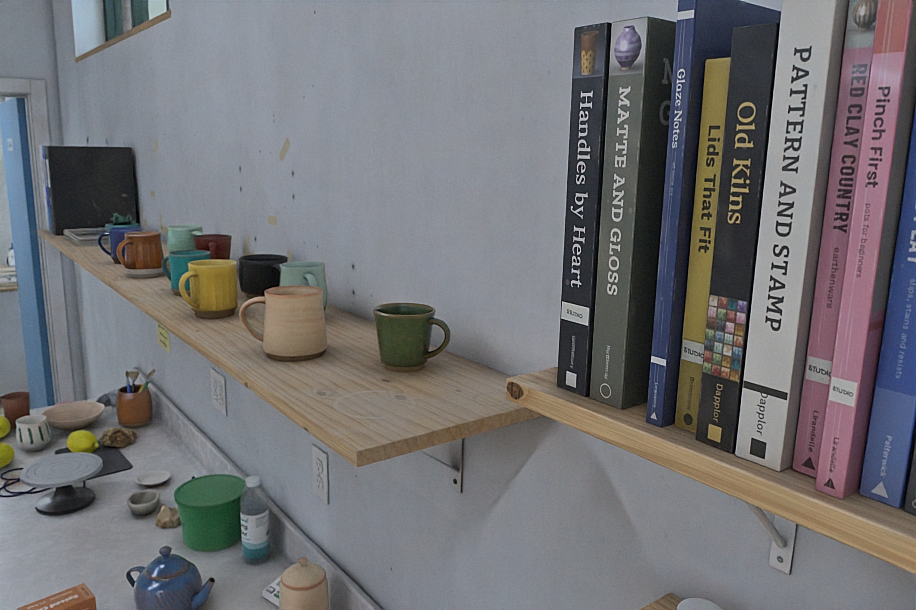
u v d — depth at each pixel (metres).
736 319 0.431
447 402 0.874
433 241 1.100
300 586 1.370
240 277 1.435
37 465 1.925
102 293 3.243
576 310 0.539
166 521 1.822
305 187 1.437
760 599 0.713
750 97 0.408
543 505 0.962
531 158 0.907
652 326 0.521
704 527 0.758
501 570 1.054
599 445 0.868
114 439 2.301
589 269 0.524
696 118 0.447
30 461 2.187
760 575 0.710
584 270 0.528
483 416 0.830
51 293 3.735
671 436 0.470
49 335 3.818
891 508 0.377
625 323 0.505
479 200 1.000
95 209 2.437
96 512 1.894
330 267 1.387
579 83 0.512
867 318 0.365
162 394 2.514
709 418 0.454
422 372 0.990
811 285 0.401
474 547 1.103
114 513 1.891
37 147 3.579
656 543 0.813
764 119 0.403
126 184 2.482
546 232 0.900
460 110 1.011
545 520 0.962
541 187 0.899
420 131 1.095
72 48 3.204
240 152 1.698
